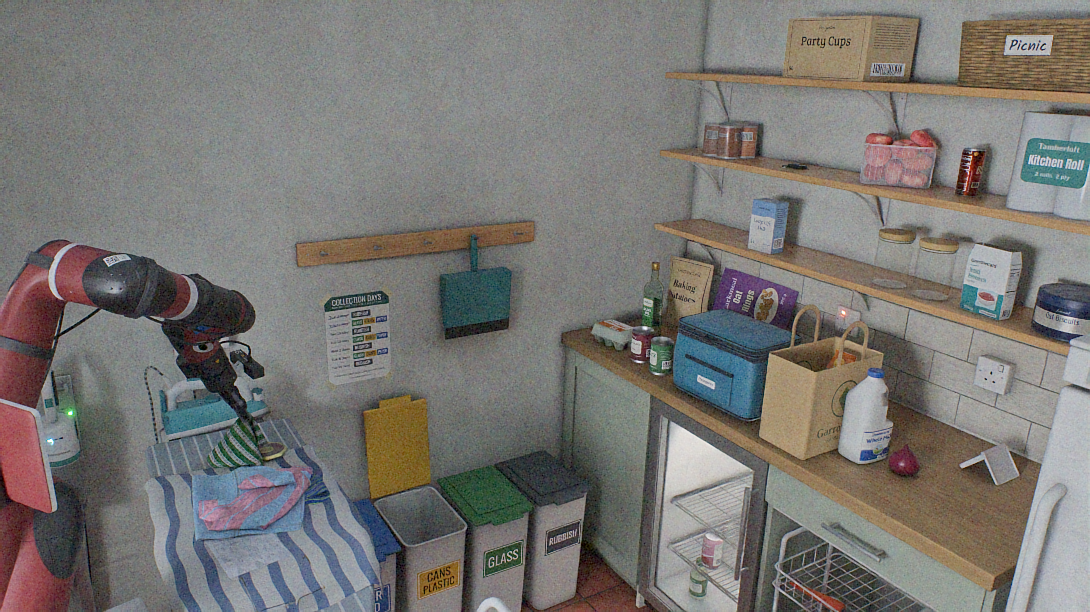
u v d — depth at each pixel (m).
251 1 2.087
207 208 2.172
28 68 1.875
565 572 2.793
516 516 2.539
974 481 1.970
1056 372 2.008
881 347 2.442
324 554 1.641
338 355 2.496
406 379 2.651
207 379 1.830
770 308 2.775
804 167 2.458
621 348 2.775
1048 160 1.782
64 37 1.895
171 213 2.127
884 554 1.852
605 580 2.964
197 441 2.096
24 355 1.331
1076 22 1.672
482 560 2.562
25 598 1.169
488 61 2.489
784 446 2.094
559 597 2.816
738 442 2.199
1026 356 2.067
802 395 2.017
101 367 2.142
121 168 2.035
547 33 2.571
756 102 2.752
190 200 2.143
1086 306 1.756
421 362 2.664
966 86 1.897
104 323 2.115
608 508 2.879
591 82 2.711
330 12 2.199
